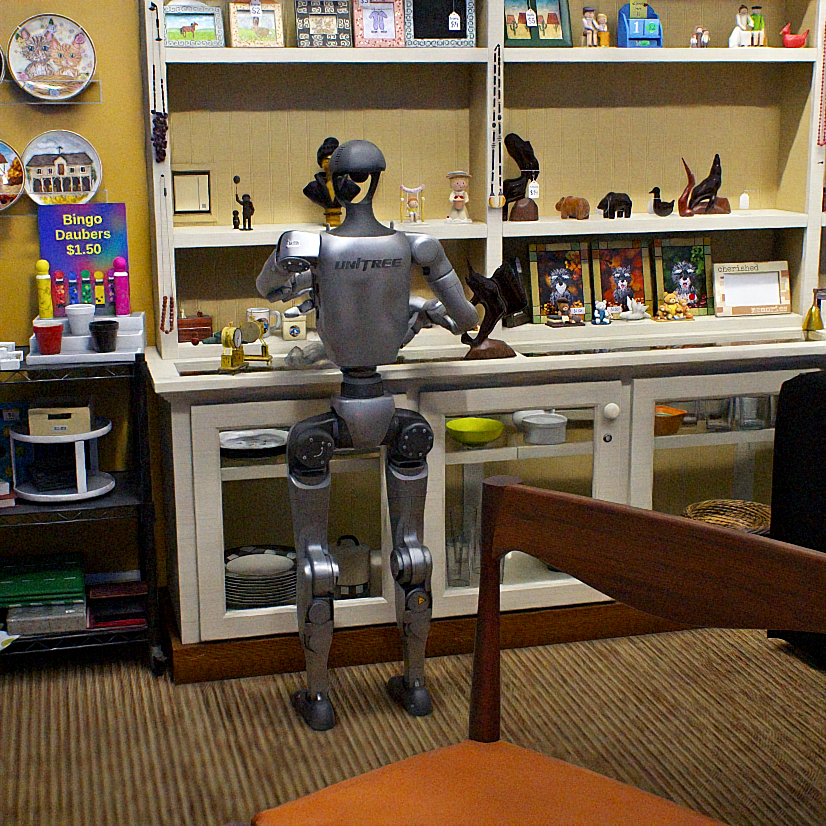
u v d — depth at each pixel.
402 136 3.742
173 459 3.340
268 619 3.466
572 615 3.666
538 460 4.044
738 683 3.420
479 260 3.767
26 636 3.426
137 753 3.079
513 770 1.937
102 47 3.516
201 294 3.699
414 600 3.219
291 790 2.909
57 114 3.523
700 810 2.814
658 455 4.137
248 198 3.513
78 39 3.477
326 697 3.252
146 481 3.391
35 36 3.455
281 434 3.577
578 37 3.803
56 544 3.759
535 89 3.804
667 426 3.685
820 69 3.780
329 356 3.082
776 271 3.952
